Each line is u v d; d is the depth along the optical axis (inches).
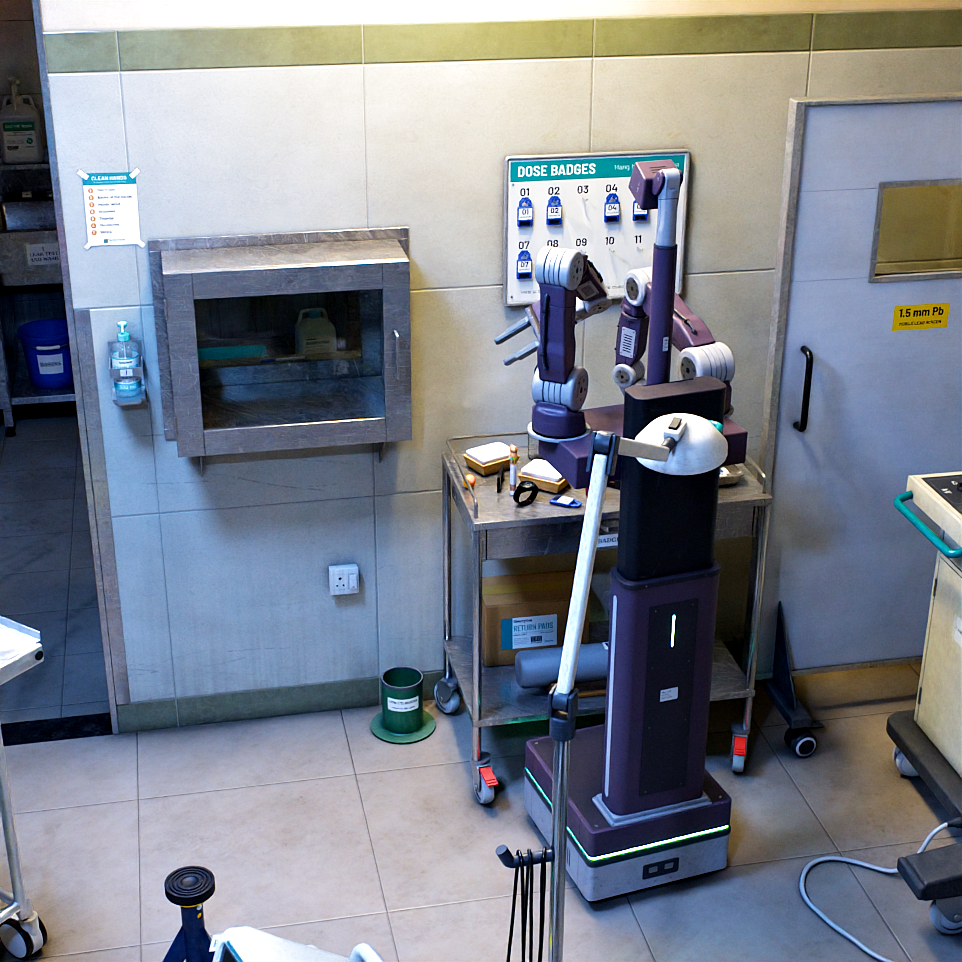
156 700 182.80
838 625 184.15
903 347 170.67
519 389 176.13
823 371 169.84
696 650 148.04
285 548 178.21
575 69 162.58
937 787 164.27
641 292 152.21
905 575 183.19
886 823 169.28
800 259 163.83
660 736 150.54
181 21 152.87
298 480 175.10
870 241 164.64
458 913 155.63
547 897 157.91
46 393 262.08
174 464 171.28
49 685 192.94
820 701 191.00
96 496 170.85
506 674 176.57
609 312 174.55
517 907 156.51
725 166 170.34
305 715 187.37
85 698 190.36
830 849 165.18
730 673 177.12
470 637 183.89
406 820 169.11
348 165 161.79
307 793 173.36
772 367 168.28
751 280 176.53
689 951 150.95
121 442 168.99
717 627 194.94
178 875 141.82
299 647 183.84
